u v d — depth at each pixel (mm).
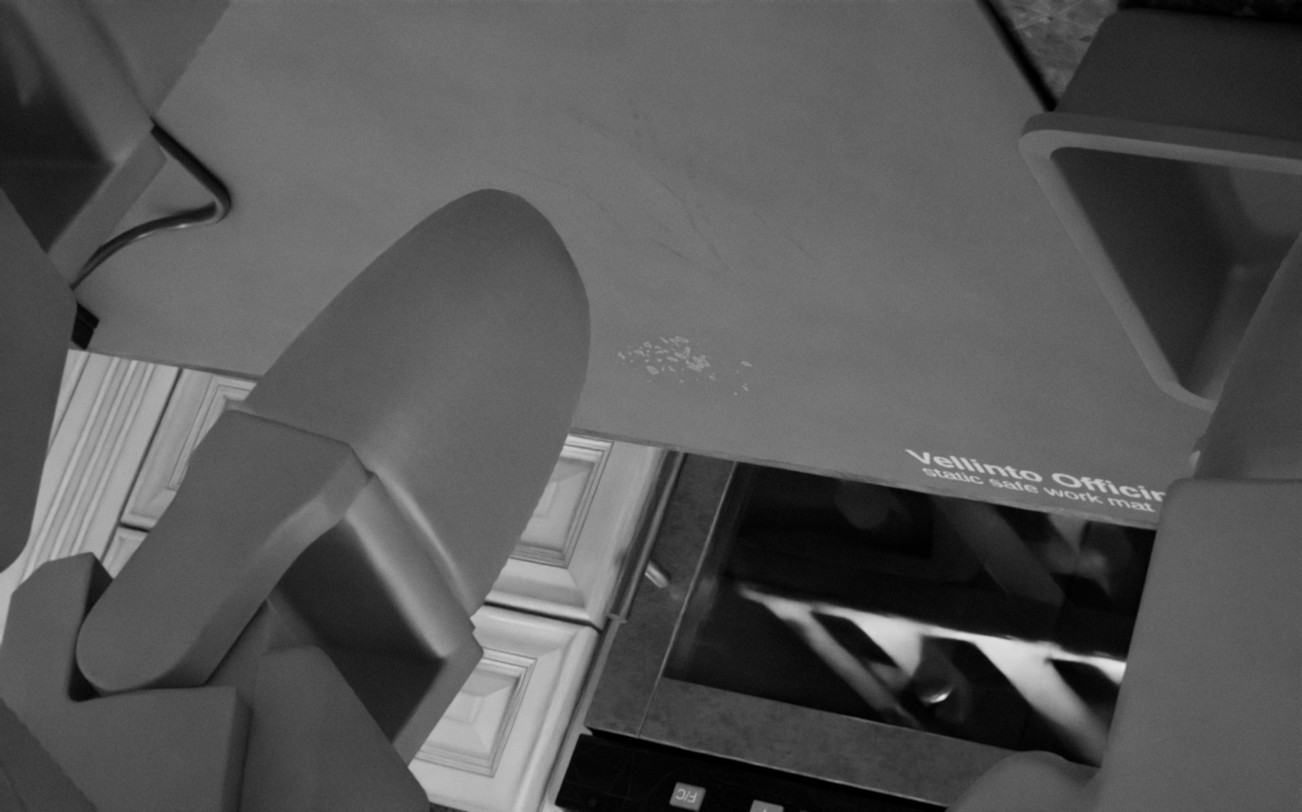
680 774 1964
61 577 223
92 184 196
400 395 227
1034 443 833
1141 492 839
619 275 824
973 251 724
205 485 224
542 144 756
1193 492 153
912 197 707
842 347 816
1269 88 561
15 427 174
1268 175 629
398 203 832
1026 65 629
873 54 644
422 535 228
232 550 218
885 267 753
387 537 226
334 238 878
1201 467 158
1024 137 578
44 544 2266
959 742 1880
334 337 232
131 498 2289
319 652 213
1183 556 150
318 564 230
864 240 741
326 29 735
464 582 232
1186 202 644
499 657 2074
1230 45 570
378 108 772
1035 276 724
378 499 224
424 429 227
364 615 234
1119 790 142
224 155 845
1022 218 696
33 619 221
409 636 234
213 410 2300
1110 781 143
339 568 229
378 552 226
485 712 2064
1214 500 152
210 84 797
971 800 150
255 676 214
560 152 757
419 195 821
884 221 726
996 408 818
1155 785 142
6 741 142
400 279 235
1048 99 641
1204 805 140
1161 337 650
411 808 220
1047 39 615
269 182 853
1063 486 857
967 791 151
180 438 2299
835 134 689
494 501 233
